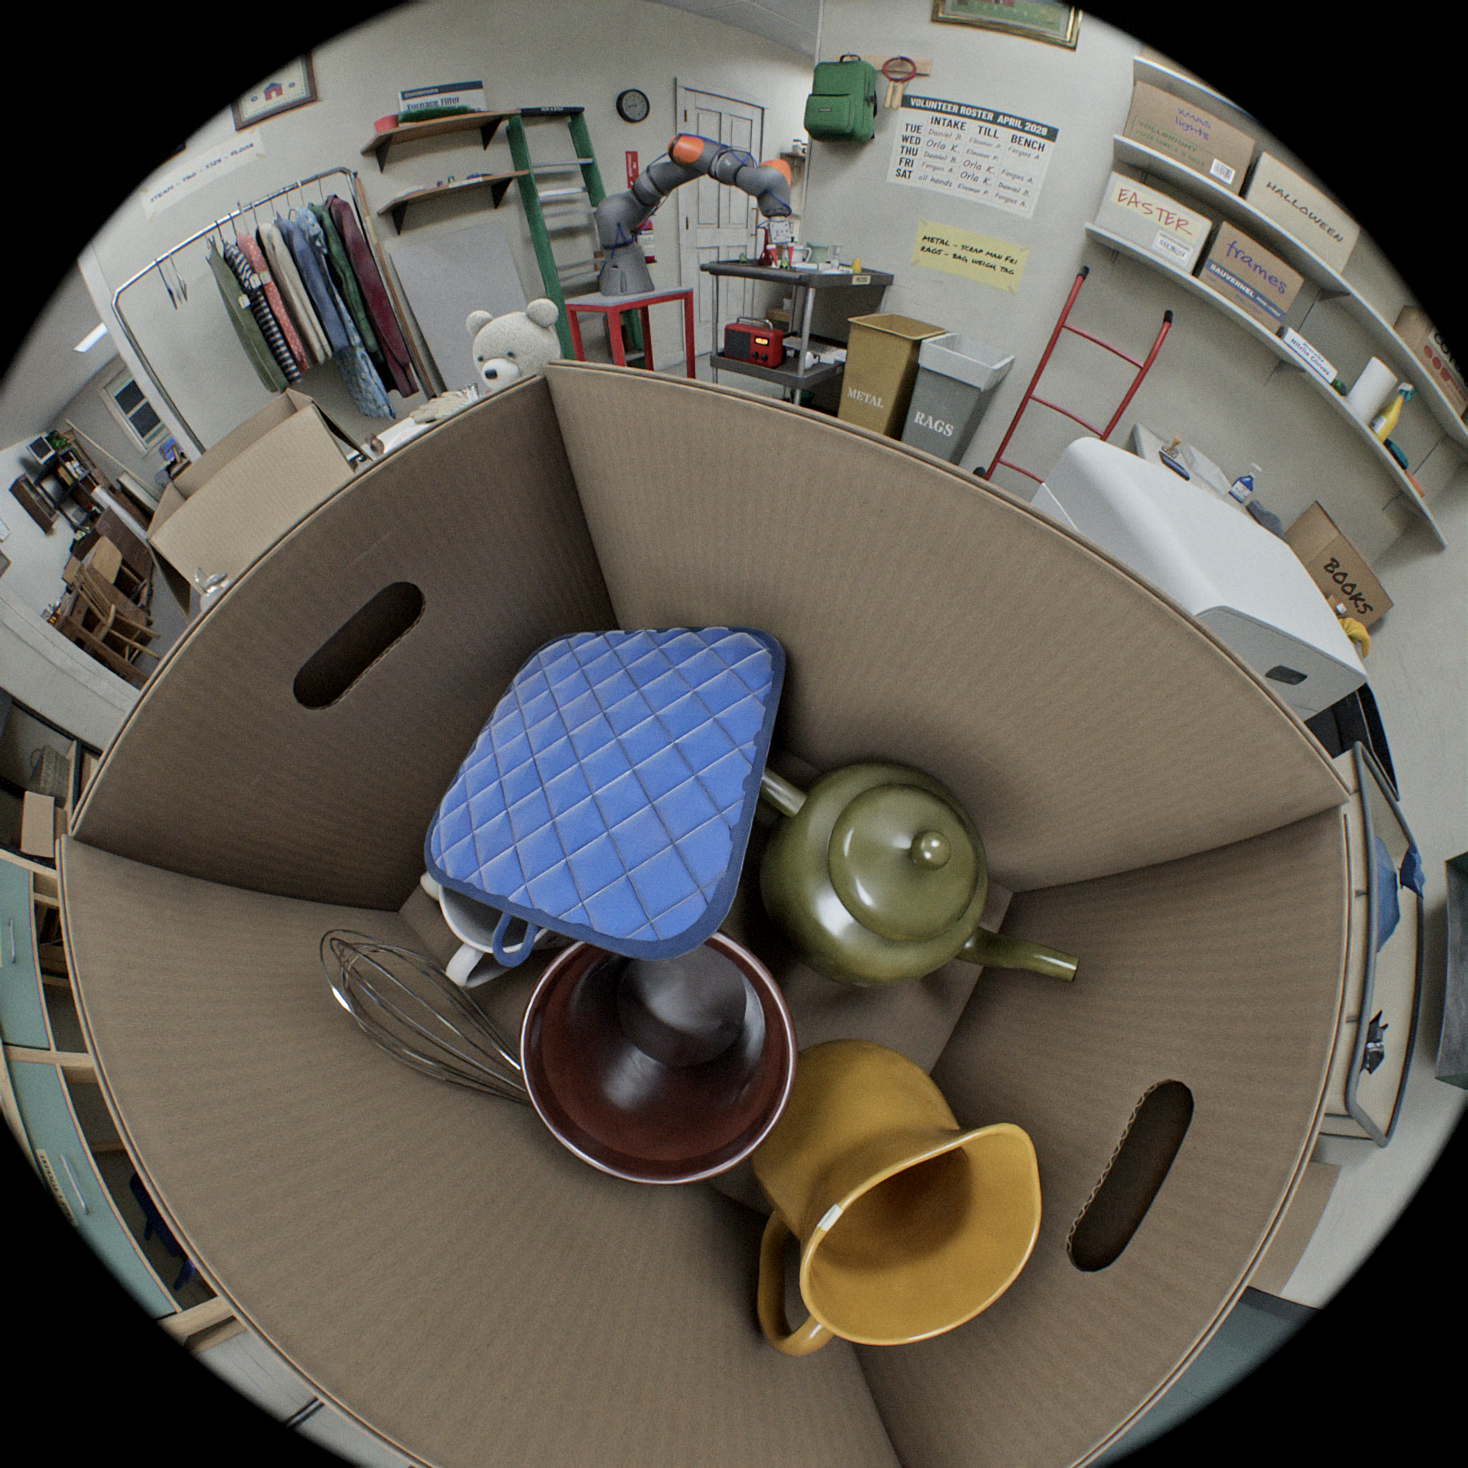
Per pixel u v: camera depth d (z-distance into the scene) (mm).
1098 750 149
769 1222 154
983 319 1087
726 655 219
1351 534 529
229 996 90
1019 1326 50
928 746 224
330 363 965
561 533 235
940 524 125
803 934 196
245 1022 88
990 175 568
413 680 201
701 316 2328
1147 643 104
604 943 149
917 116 461
